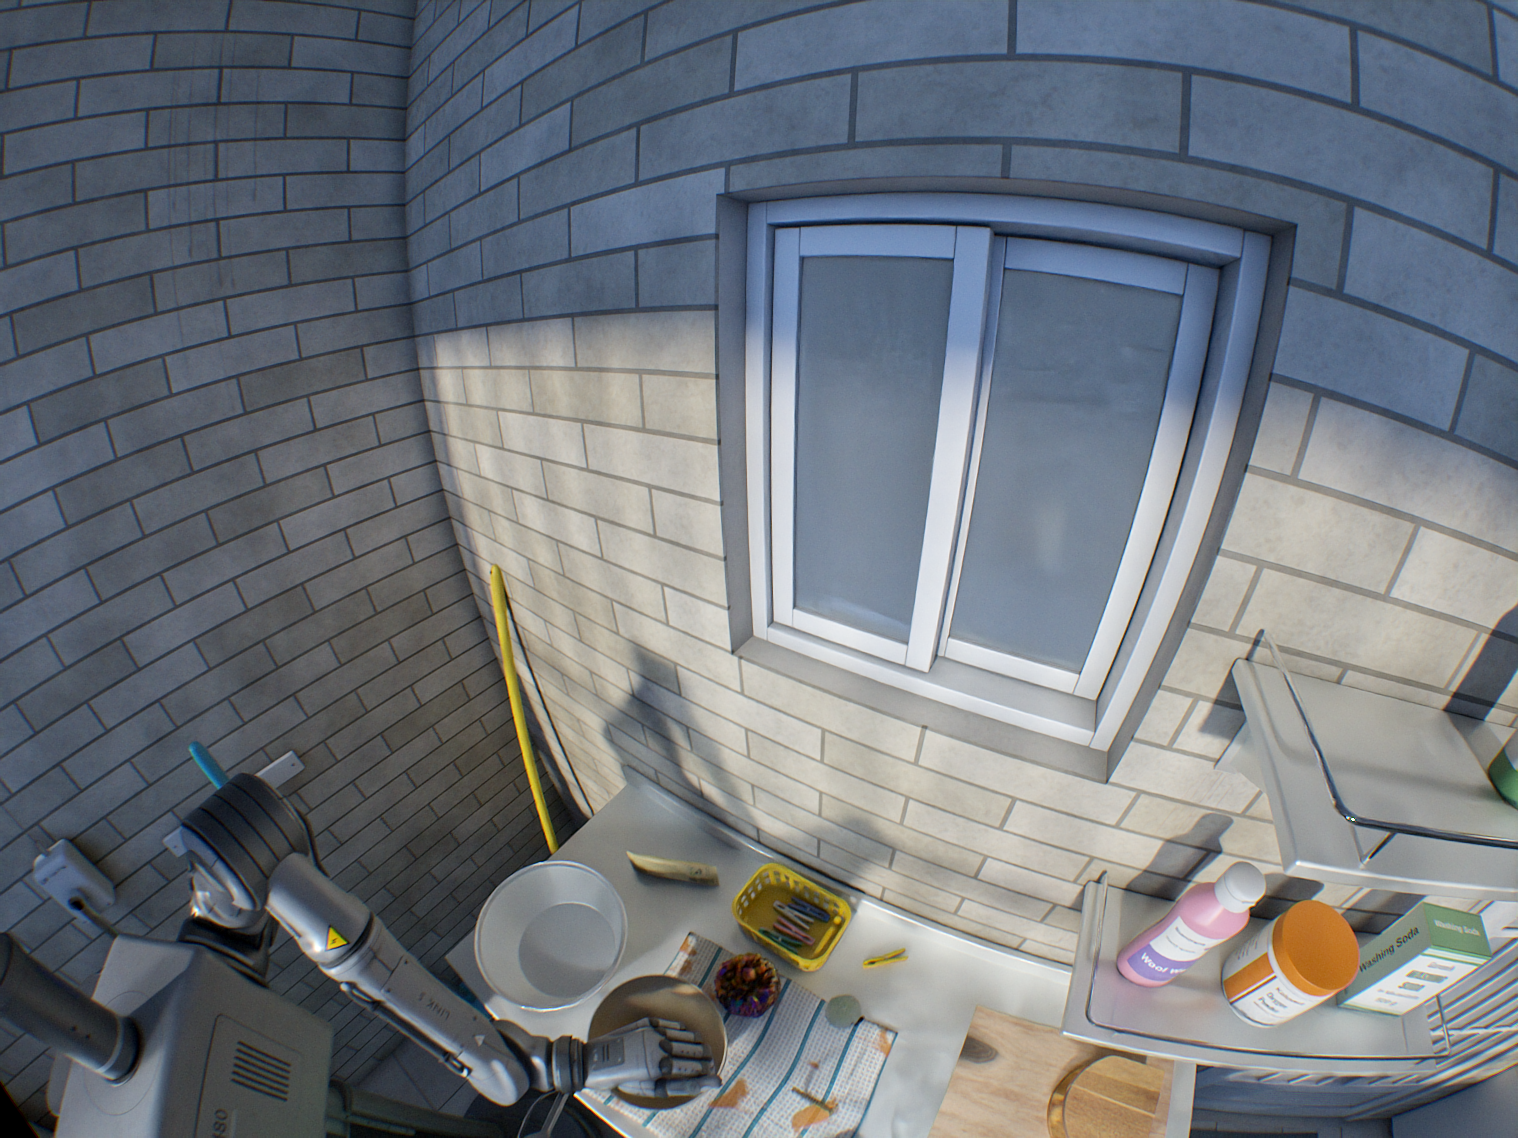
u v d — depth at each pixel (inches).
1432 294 6.35
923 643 20.25
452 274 22.67
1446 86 3.79
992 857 20.50
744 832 30.28
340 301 21.60
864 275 15.80
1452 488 7.52
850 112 11.35
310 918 7.41
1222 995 12.14
